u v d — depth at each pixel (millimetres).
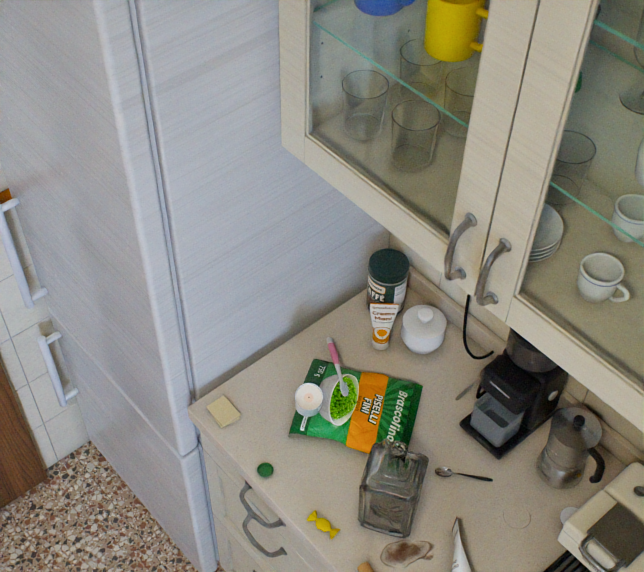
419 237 1431
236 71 1475
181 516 2415
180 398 1948
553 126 1097
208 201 1622
